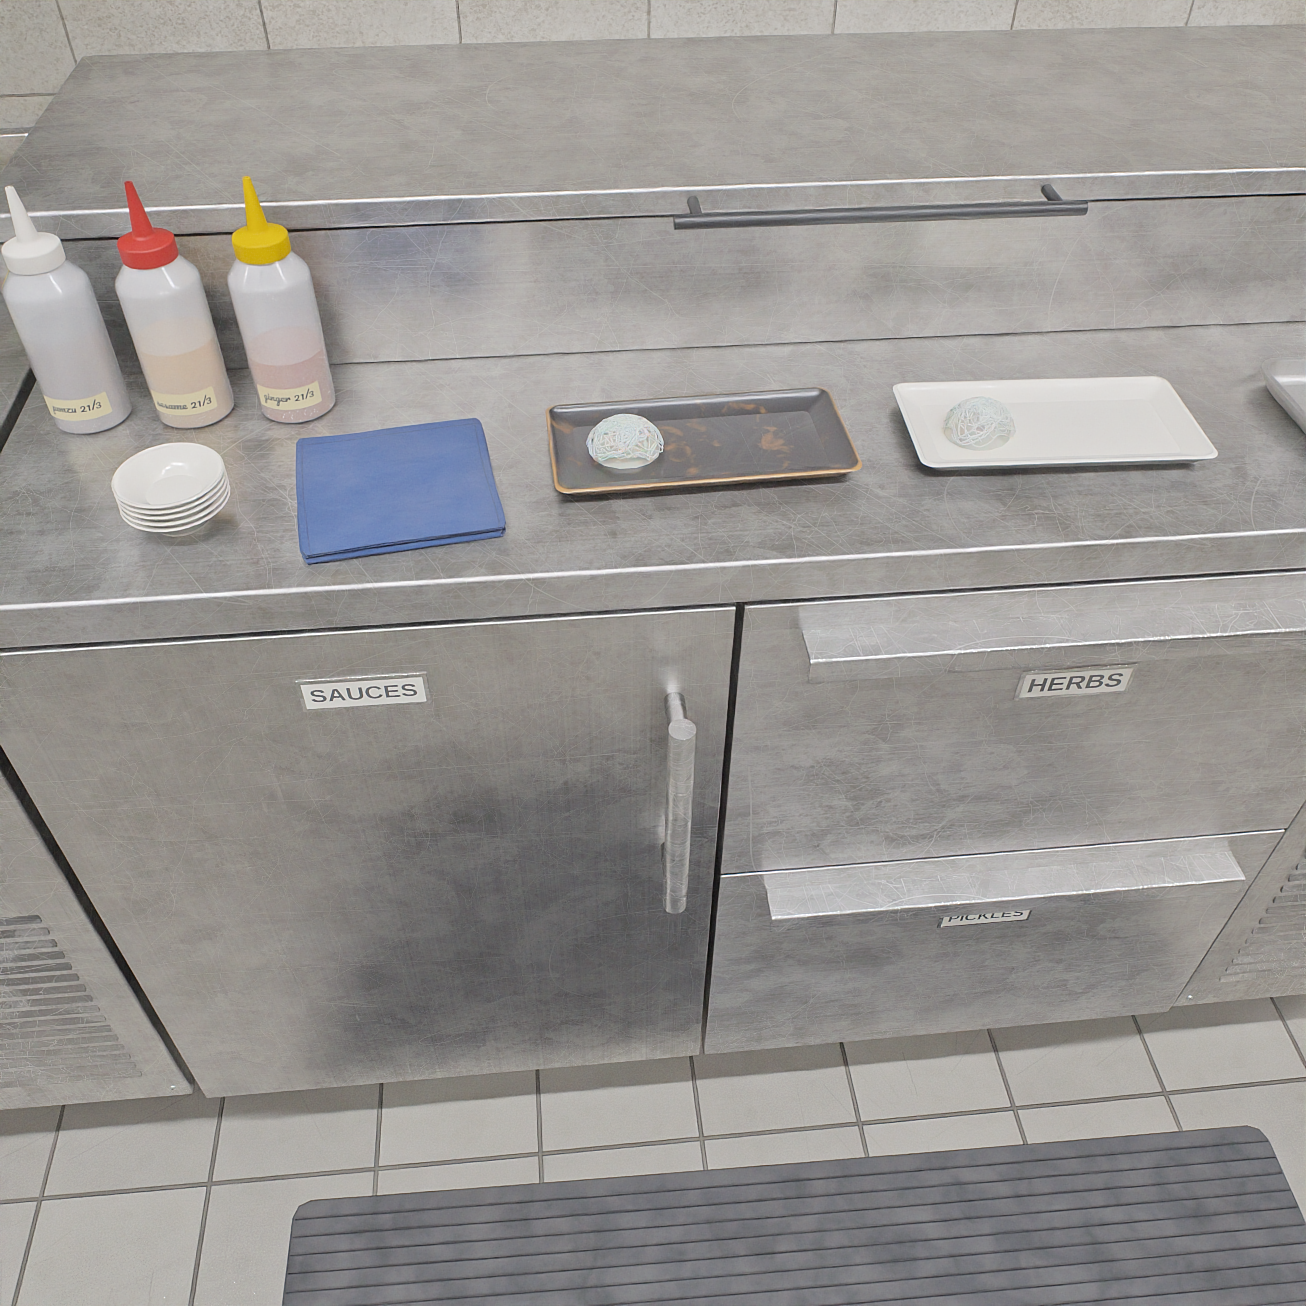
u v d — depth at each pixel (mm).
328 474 916
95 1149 1447
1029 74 1148
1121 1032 1564
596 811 1047
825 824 1094
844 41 1212
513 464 941
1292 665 998
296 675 893
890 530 885
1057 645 903
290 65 1155
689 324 1051
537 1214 1392
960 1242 1372
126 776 955
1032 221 1012
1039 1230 1380
